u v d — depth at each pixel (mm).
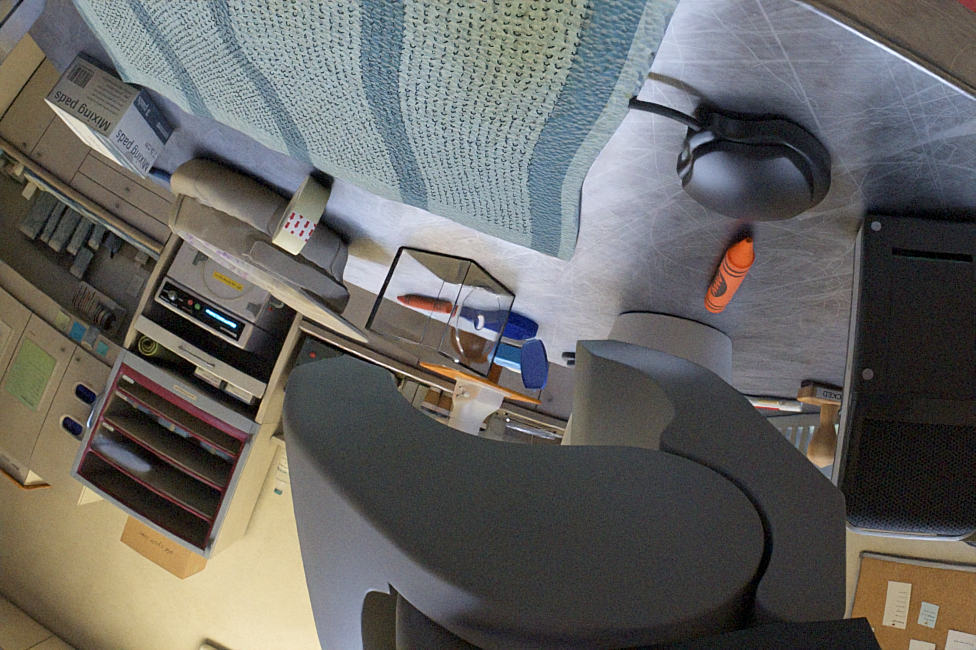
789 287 305
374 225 436
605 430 136
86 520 1703
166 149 492
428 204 337
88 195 1978
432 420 94
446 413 2139
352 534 68
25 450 1541
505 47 194
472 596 53
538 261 382
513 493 74
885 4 159
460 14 186
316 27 216
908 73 155
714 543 63
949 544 1701
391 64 224
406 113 254
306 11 210
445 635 54
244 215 426
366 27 208
